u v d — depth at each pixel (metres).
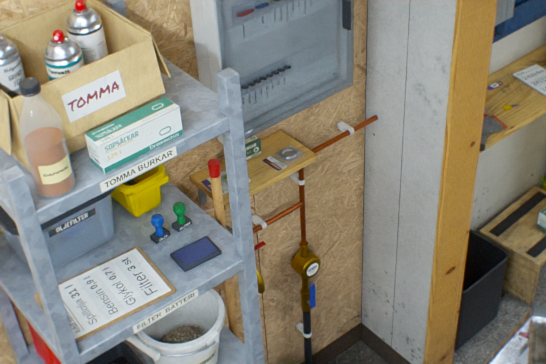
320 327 2.943
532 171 3.393
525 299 3.250
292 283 2.711
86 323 1.673
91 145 1.445
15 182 1.337
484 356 3.077
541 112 2.691
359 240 2.836
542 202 3.335
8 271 1.800
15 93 1.519
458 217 2.508
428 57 2.208
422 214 2.524
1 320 2.004
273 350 2.827
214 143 2.193
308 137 2.418
